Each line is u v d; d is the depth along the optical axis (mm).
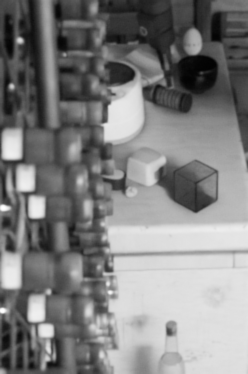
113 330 1918
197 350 2527
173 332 2314
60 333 1122
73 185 951
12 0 1087
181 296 2450
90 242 1655
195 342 2515
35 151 855
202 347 2523
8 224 1050
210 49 3184
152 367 2554
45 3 1079
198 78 2860
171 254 2400
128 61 3079
